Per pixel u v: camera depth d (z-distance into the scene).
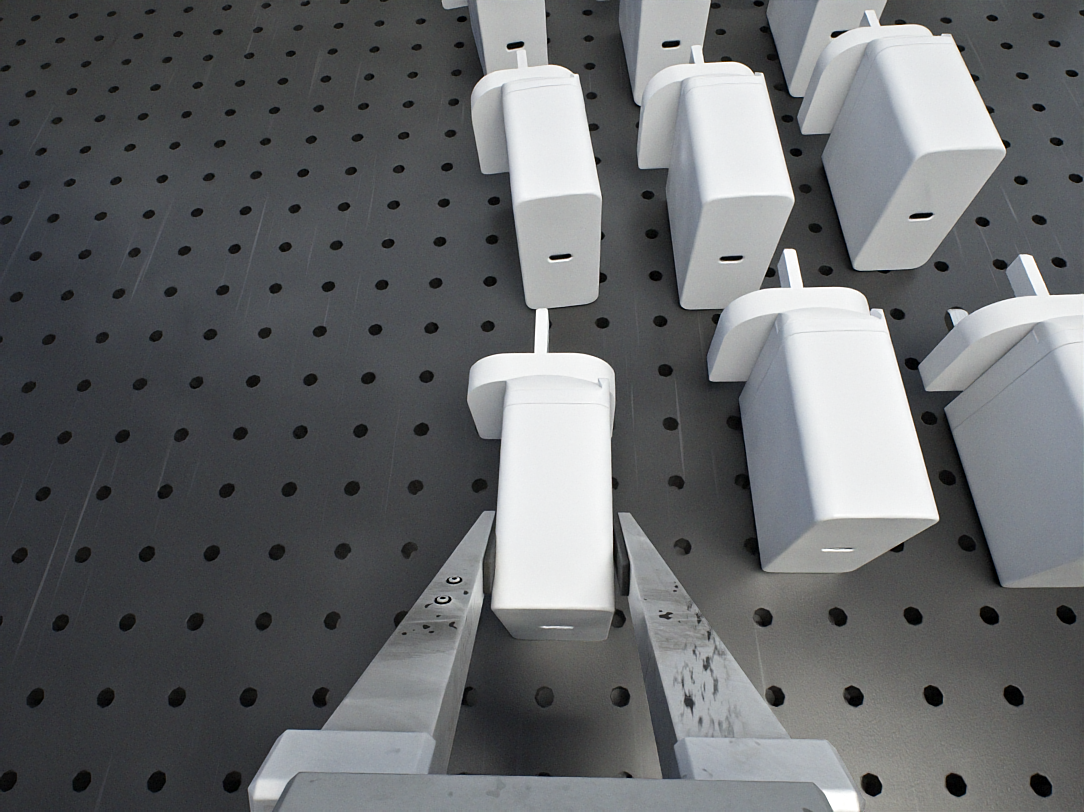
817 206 0.298
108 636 0.225
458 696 0.118
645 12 0.290
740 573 0.223
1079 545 0.179
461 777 0.071
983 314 0.202
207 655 0.220
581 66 0.353
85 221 0.319
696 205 0.229
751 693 0.103
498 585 0.162
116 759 0.207
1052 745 0.195
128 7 0.403
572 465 0.174
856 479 0.168
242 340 0.280
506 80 0.257
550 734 0.204
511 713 0.207
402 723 0.095
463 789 0.069
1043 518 0.193
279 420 0.261
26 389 0.278
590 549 0.163
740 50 0.352
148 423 0.264
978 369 0.218
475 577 0.143
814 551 0.195
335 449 0.254
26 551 0.245
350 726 0.095
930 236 0.259
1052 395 0.188
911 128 0.228
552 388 0.186
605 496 0.171
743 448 0.245
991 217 0.290
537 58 0.319
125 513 0.246
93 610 0.230
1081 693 0.201
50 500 0.250
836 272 0.280
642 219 0.300
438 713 0.098
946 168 0.228
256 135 0.341
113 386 0.273
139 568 0.236
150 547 0.241
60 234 0.316
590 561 0.162
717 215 0.224
